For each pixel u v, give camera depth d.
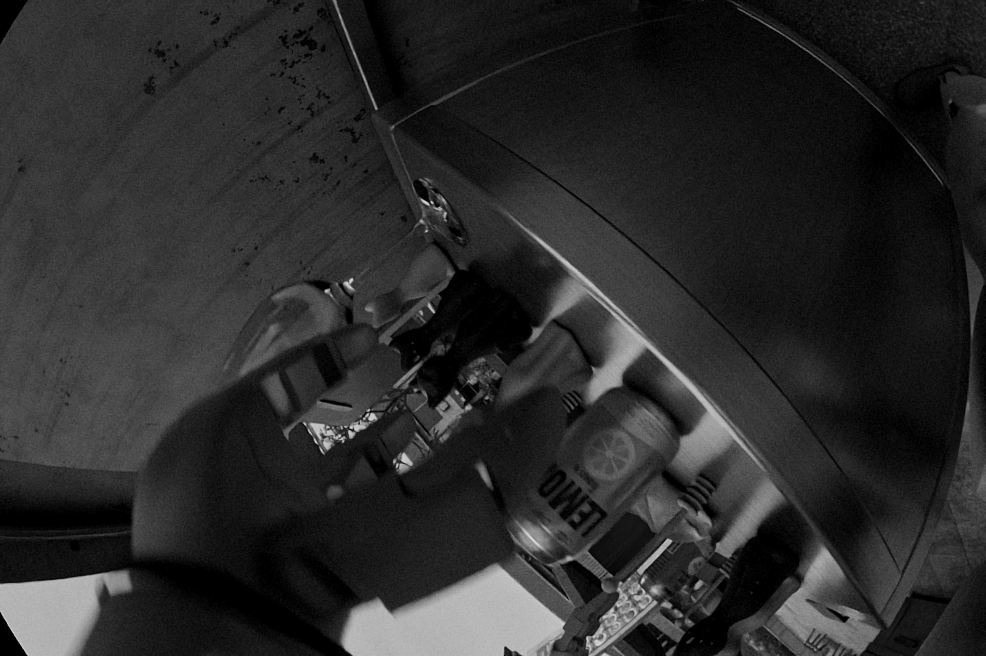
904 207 0.180
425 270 0.347
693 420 0.158
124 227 0.170
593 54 0.233
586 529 0.156
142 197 0.172
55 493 0.149
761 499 0.144
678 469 0.238
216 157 0.217
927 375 0.125
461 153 0.188
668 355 0.144
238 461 0.061
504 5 0.296
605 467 0.164
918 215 0.177
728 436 0.136
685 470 0.225
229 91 0.181
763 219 0.170
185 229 0.236
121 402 0.252
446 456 0.074
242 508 0.052
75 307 0.149
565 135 0.193
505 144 0.192
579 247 0.163
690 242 0.165
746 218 0.170
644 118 0.200
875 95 0.273
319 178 0.338
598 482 0.161
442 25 0.277
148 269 0.219
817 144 0.200
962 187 0.074
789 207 0.173
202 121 0.180
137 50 0.084
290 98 0.235
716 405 0.135
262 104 0.217
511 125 0.198
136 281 0.211
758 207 0.173
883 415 0.123
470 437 0.080
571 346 0.221
